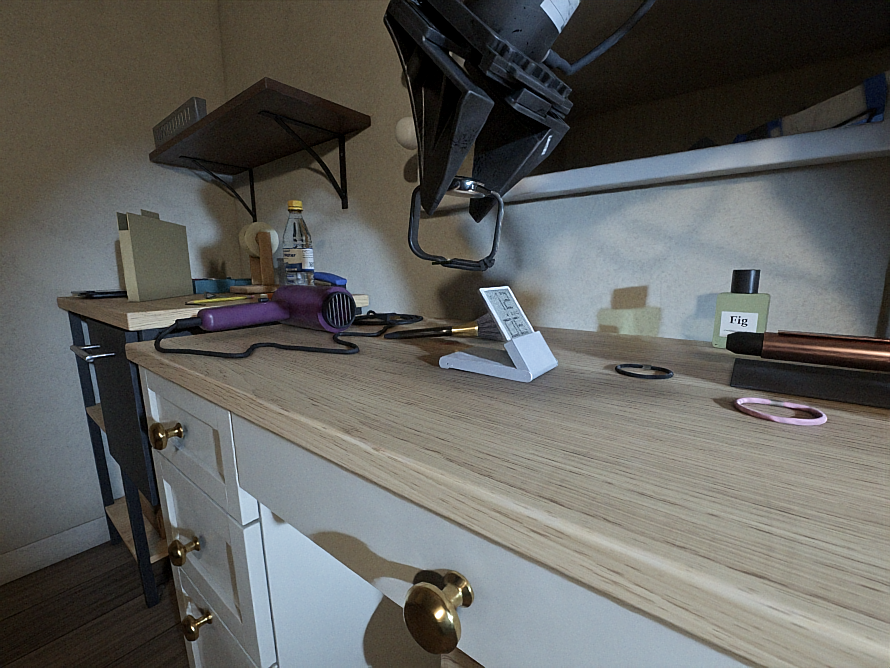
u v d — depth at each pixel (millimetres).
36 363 1078
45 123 1042
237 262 1487
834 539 141
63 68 1057
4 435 1039
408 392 324
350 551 276
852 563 129
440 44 219
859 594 116
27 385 1067
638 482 183
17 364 1048
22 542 1085
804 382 327
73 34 1064
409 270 947
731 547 139
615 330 667
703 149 518
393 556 245
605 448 219
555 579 173
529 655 188
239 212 1444
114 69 1143
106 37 1120
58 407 1123
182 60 1276
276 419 294
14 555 1065
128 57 1166
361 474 236
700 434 235
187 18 1273
